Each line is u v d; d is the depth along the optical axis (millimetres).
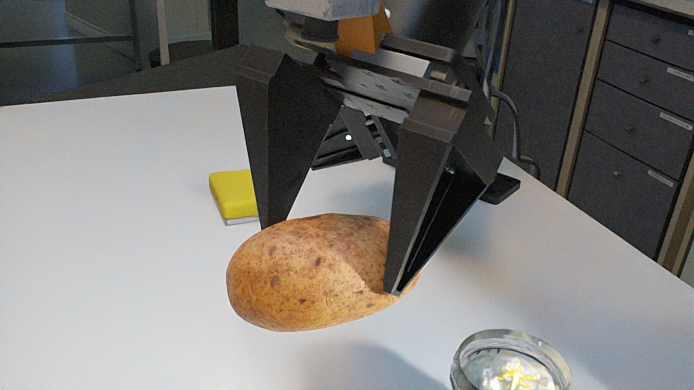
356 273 325
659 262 1851
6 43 3363
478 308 652
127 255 706
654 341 620
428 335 612
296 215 798
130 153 932
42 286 651
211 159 927
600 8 1918
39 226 749
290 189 369
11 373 545
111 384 540
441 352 592
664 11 1726
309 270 319
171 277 674
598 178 2028
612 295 682
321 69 344
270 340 596
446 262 722
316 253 323
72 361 561
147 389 537
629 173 1905
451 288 680
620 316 651
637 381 571
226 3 3045
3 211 775
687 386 568
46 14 4758
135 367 558
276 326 327
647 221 1872
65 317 611
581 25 2003
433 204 326
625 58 1858
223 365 565
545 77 2190
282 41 4405
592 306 664
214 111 1090
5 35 4228
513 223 805
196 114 1075
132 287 656
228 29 3100
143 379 546
